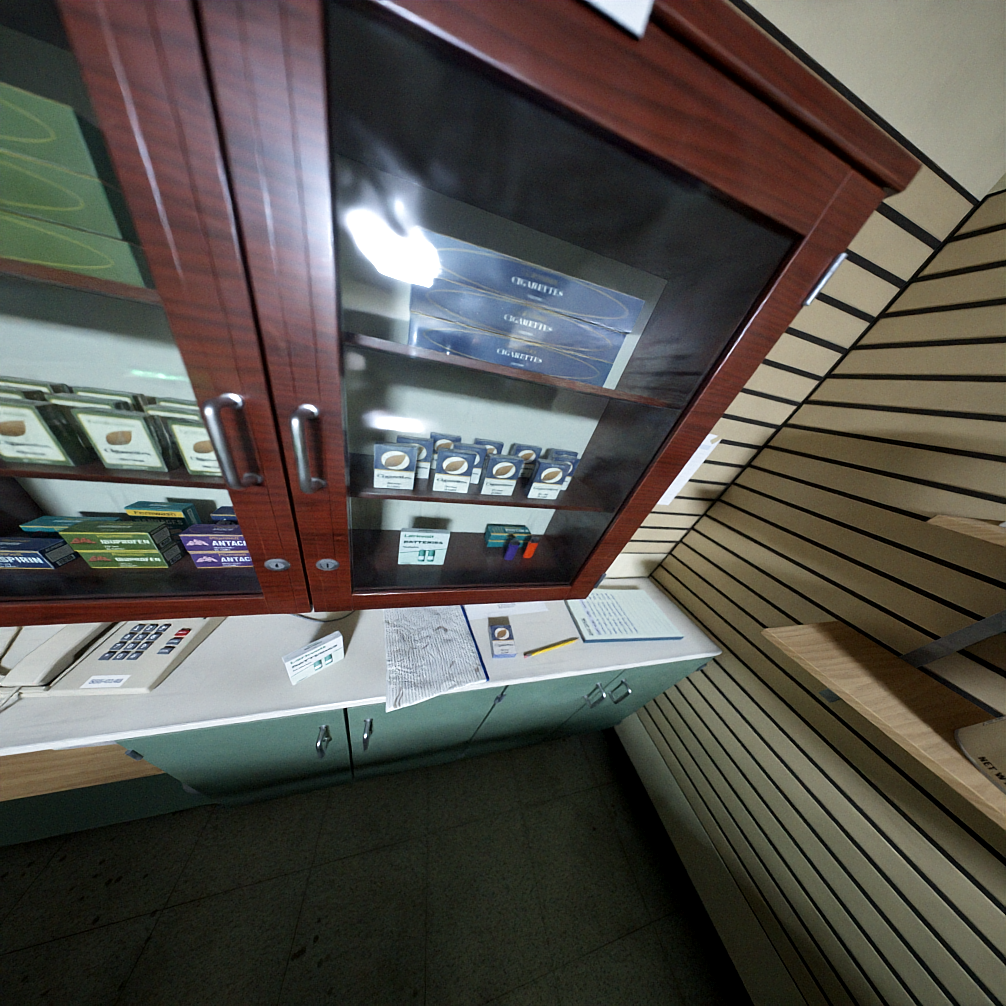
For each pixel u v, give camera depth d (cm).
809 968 58.1
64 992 57.2
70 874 69.1
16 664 43.3
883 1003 49.5
